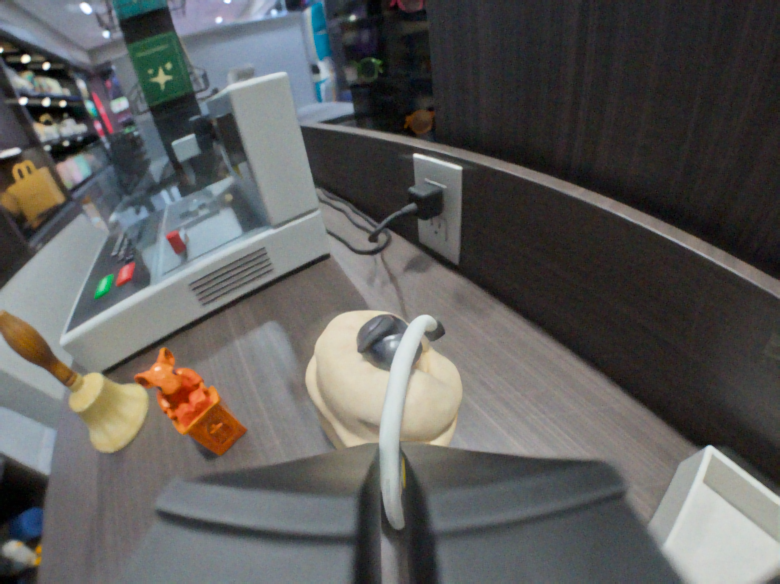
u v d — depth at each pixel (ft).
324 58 9.451
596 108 0.549
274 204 1.038
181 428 0.571
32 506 2.310
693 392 0.478
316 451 0.680
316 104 8.464
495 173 0.766
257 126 0.857
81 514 0.520
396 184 1.214
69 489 0.571
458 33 0.735
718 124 0.343
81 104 8.302
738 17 0.226
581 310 0.713
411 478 0.169
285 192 1.038
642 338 0.571
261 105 0.827
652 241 0.474
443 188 0.955
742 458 0.383
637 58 0.410
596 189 0.656
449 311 0.982
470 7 0.648
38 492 2.479
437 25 0.774
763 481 0.339
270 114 0.859
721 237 0.422
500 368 0.790
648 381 0.588
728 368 0.393
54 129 6.335
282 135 0.920
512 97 0.726
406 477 0.220
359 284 1.147
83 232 4.396
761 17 0.199
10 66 4.666
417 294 1.064
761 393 0.335
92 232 4.627
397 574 0.450
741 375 0.369
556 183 0.648
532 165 0.795
